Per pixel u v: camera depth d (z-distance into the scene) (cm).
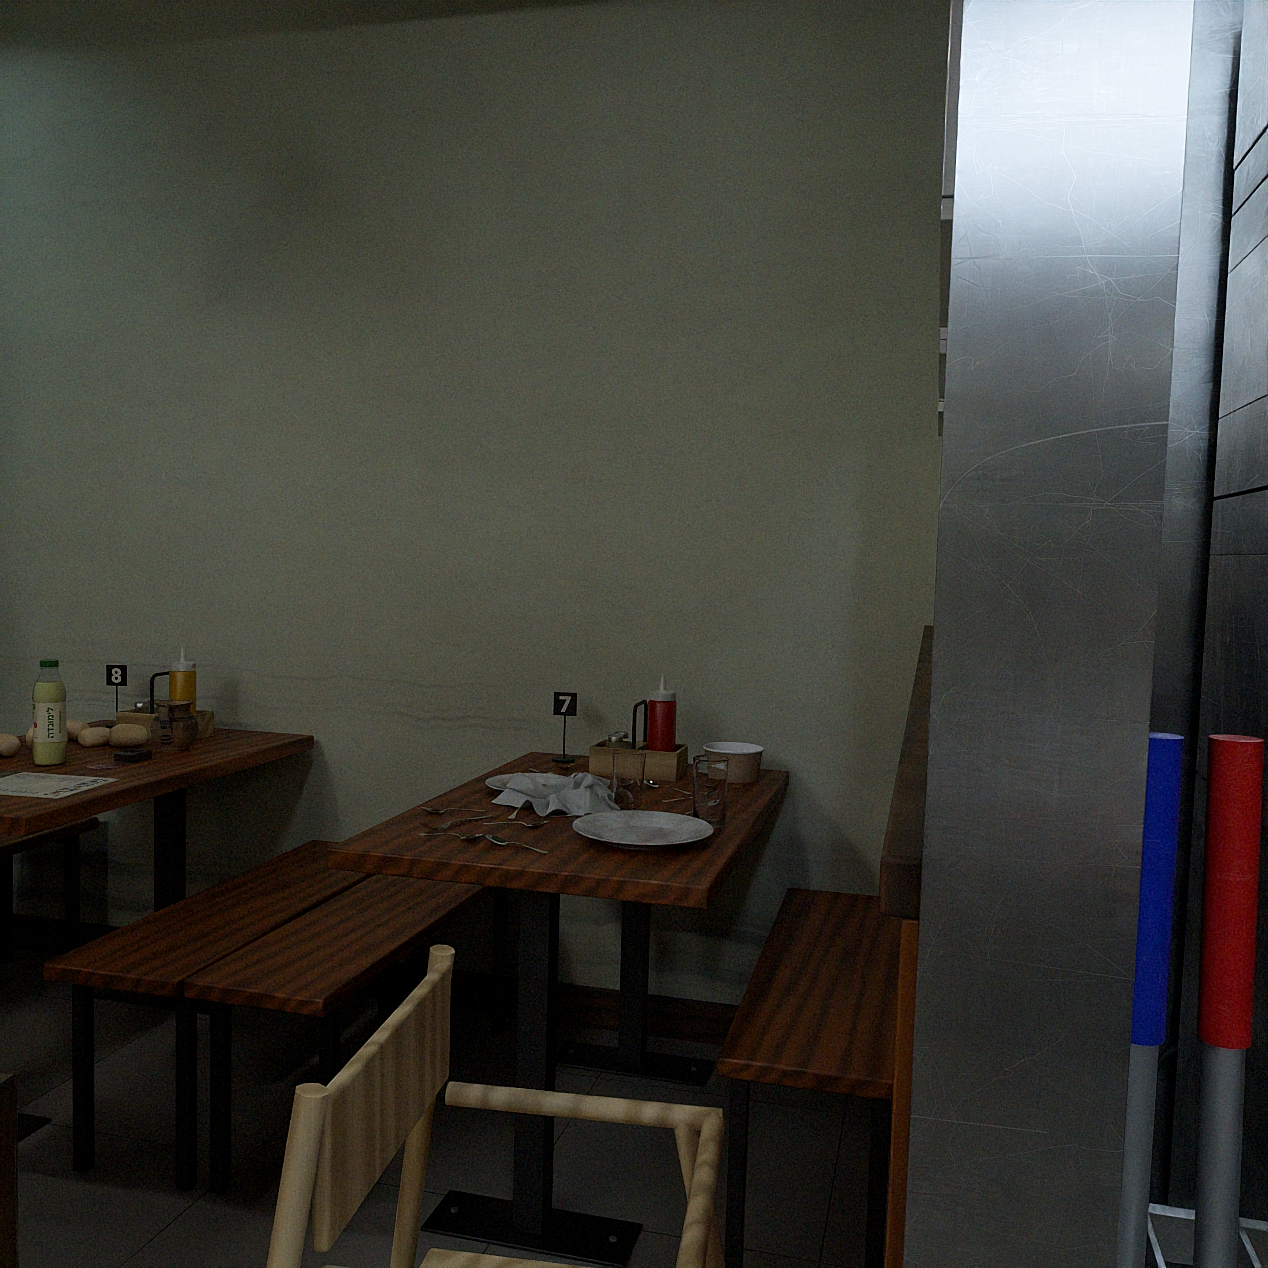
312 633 335.4
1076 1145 58.4
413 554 325.8
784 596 300.2
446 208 317.0
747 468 300.6
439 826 228.2
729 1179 204.6
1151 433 55.5
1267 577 129.4
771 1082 195.0
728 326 299.5
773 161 294.0
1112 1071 57.8
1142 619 56.1
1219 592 151.0
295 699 338.1
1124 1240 77.3
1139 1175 76.8
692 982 313.0
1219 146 159.4
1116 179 55.2
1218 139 159.4
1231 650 143.5
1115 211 55.3
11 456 357.8
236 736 327.7
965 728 58.5
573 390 311.1
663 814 235.5
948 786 58.9
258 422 335.6
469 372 318.2
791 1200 237.0
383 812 333.2
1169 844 74.9
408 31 316.5
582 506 312.5
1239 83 152.4
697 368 302.2
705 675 306.8
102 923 360.1
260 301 333.0
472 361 317.8
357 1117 100.9
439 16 314.0
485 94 312.1
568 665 316.3
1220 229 160.0
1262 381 135.3
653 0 299.2
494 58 310.9
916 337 287.9
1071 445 56.4
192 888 351.0
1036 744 57.7
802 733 301.3
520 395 314.9
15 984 338.6
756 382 298.6
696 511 304.7
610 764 285.2
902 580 292.5
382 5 318.0
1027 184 56.2
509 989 325.0
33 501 356.8
